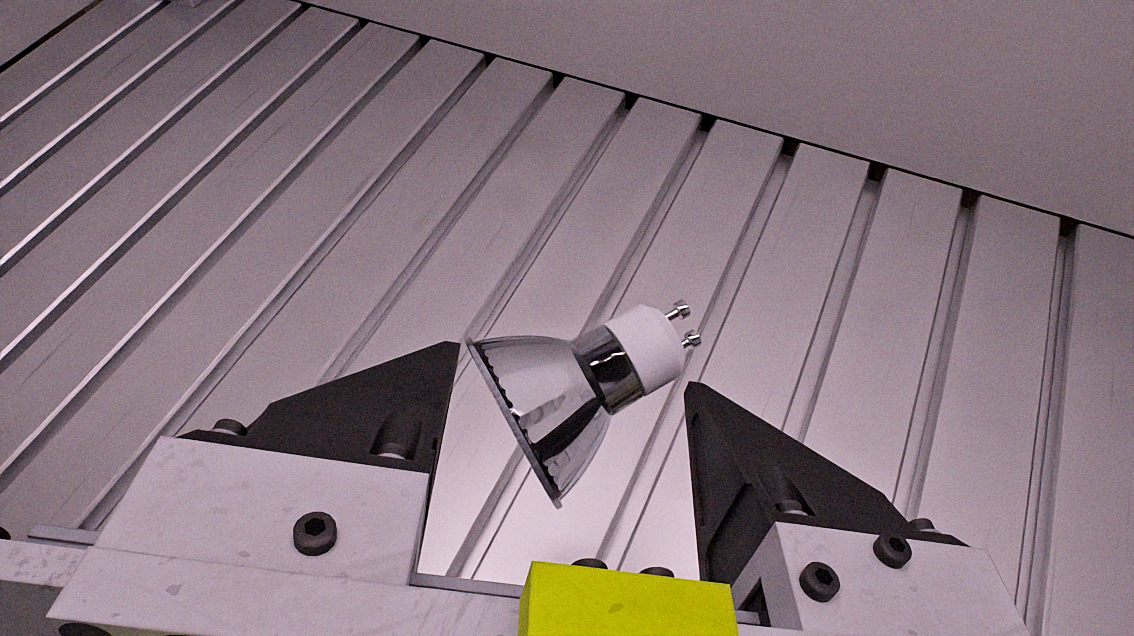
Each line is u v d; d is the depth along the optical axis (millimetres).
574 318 342
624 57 417
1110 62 304
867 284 349
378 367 152
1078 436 301
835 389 317
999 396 313
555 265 361
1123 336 329
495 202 386
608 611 90
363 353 333
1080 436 301
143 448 309
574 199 386
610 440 305
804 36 358
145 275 363
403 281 368
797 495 138
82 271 366
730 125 417
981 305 340
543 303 347
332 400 134
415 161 406
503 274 358
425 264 363
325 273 361
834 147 402
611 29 406
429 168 403
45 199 397
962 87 342
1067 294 348
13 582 97
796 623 109
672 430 320
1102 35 297
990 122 349
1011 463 295
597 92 437
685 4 373
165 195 396
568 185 398
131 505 98
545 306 346
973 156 368
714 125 418
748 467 143
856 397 314
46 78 461
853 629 108
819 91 378
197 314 349
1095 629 257
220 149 418
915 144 377
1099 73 309
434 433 130
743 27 369
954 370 321
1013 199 377
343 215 385
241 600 91
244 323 345
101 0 1156
